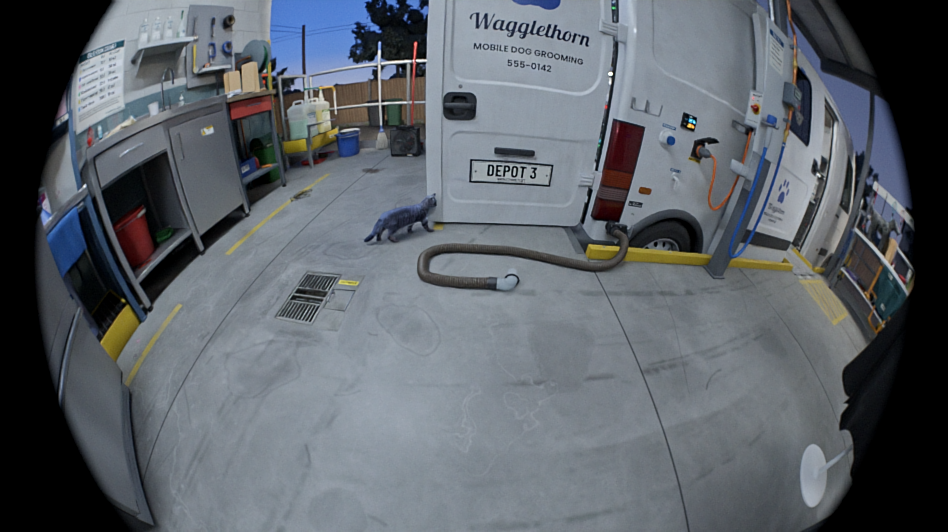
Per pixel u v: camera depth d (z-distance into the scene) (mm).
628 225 1375
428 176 1224
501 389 652
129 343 414
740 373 601
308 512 315
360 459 458
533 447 516
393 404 592
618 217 1341
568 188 1309
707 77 838
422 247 1201
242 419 447
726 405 516
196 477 240
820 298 891
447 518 369
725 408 508
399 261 1102
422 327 818
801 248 1463
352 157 2640
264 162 1859
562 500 399
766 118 579
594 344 781
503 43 902
